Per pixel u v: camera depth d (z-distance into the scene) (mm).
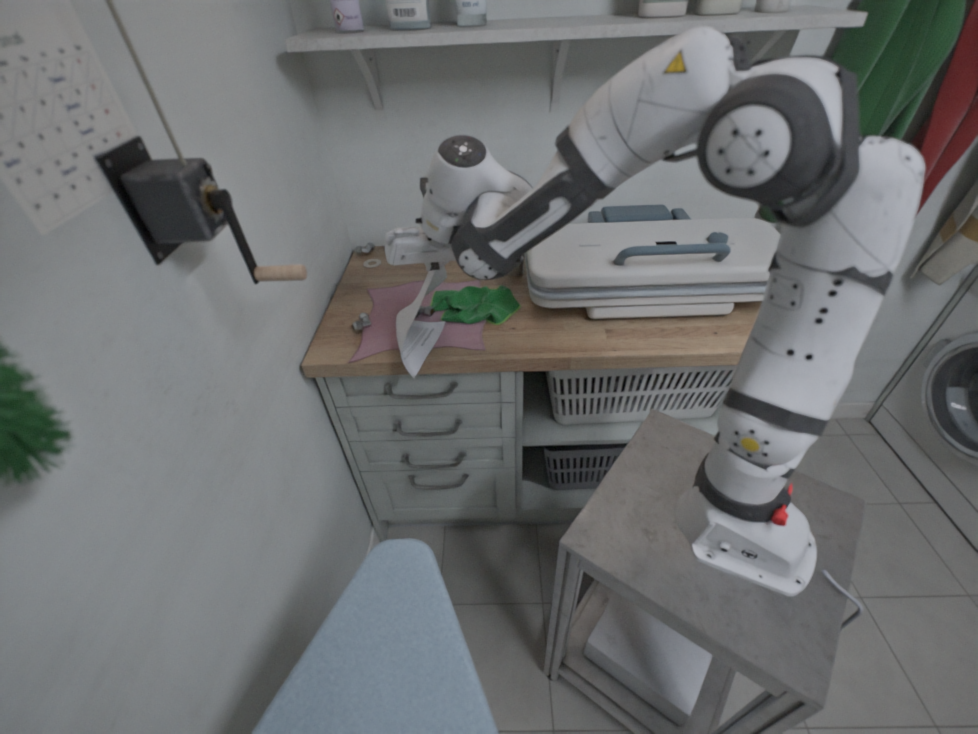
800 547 727
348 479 1376
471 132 1253
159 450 624
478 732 532
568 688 1304
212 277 751
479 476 1388
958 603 1432
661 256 1059
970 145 1200
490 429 1246
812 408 524
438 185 707
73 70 512
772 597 736
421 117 1228
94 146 536
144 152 607
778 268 513
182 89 692
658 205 1280
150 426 609
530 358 1028
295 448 1031
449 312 1162
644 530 829
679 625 735
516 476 1421
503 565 1576
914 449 1762
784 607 724
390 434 1259
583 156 553
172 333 655
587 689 1184
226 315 786
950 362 1576
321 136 1242
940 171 1261
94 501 523
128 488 570
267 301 926
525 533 1661
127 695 560
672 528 830
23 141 456
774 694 681
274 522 928
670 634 1170
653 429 1005
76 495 501
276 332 960
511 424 1232
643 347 1040
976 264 1521
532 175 1329
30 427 366
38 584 458
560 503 1557
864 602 1445
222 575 753
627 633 1176
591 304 1072
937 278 1437
